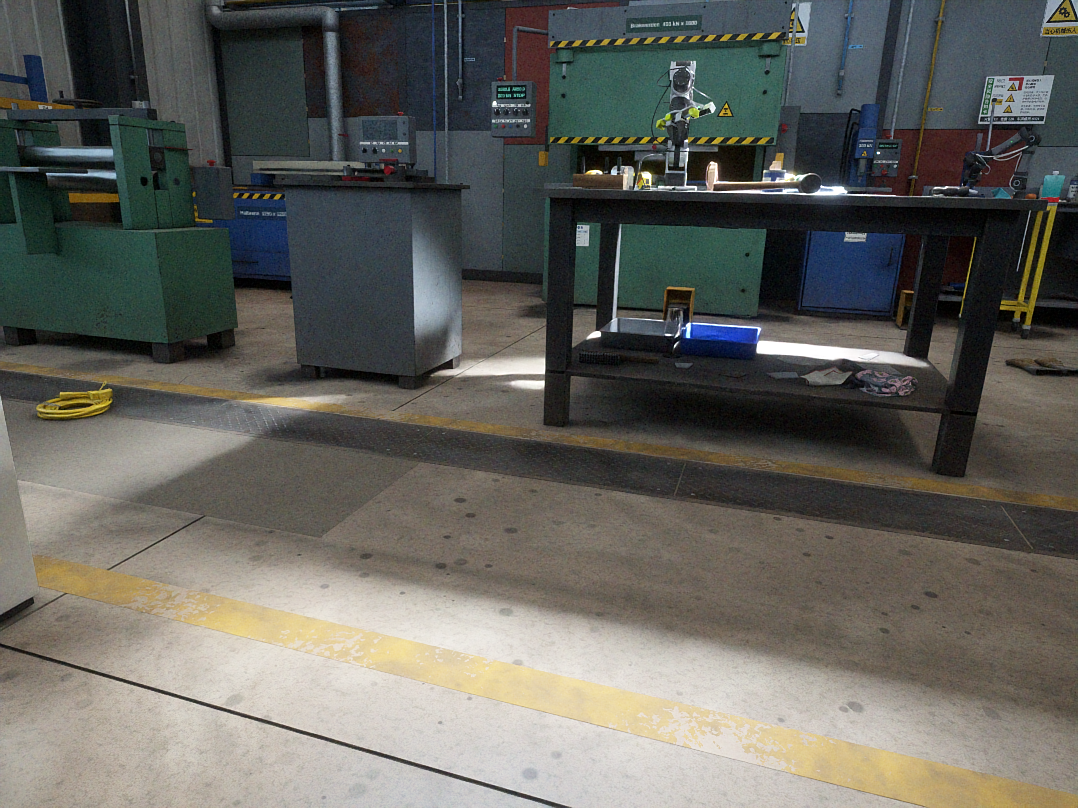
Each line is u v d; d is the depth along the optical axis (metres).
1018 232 5.397
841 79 5.450
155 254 3.264
